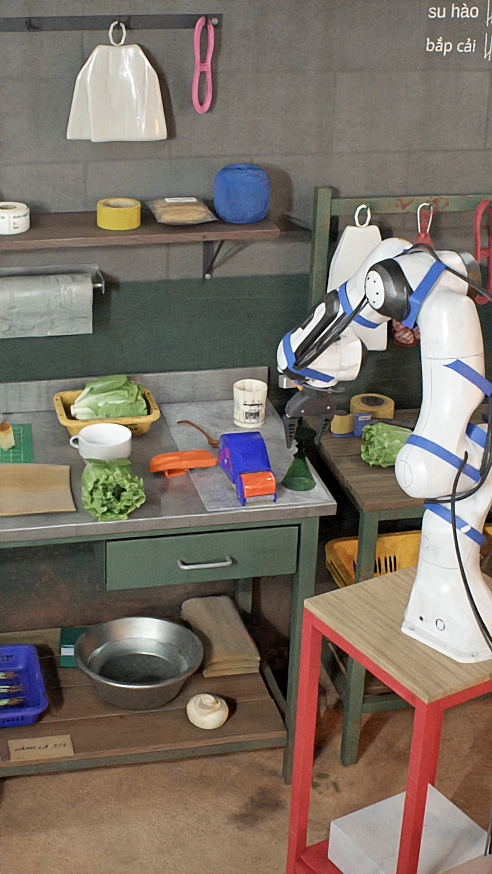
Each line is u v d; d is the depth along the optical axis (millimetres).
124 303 3488
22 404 3525
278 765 3526
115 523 3025
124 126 3240
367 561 3283
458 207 3500
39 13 3155
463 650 2577
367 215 3519
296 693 3342
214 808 3372
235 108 3338
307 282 3562
